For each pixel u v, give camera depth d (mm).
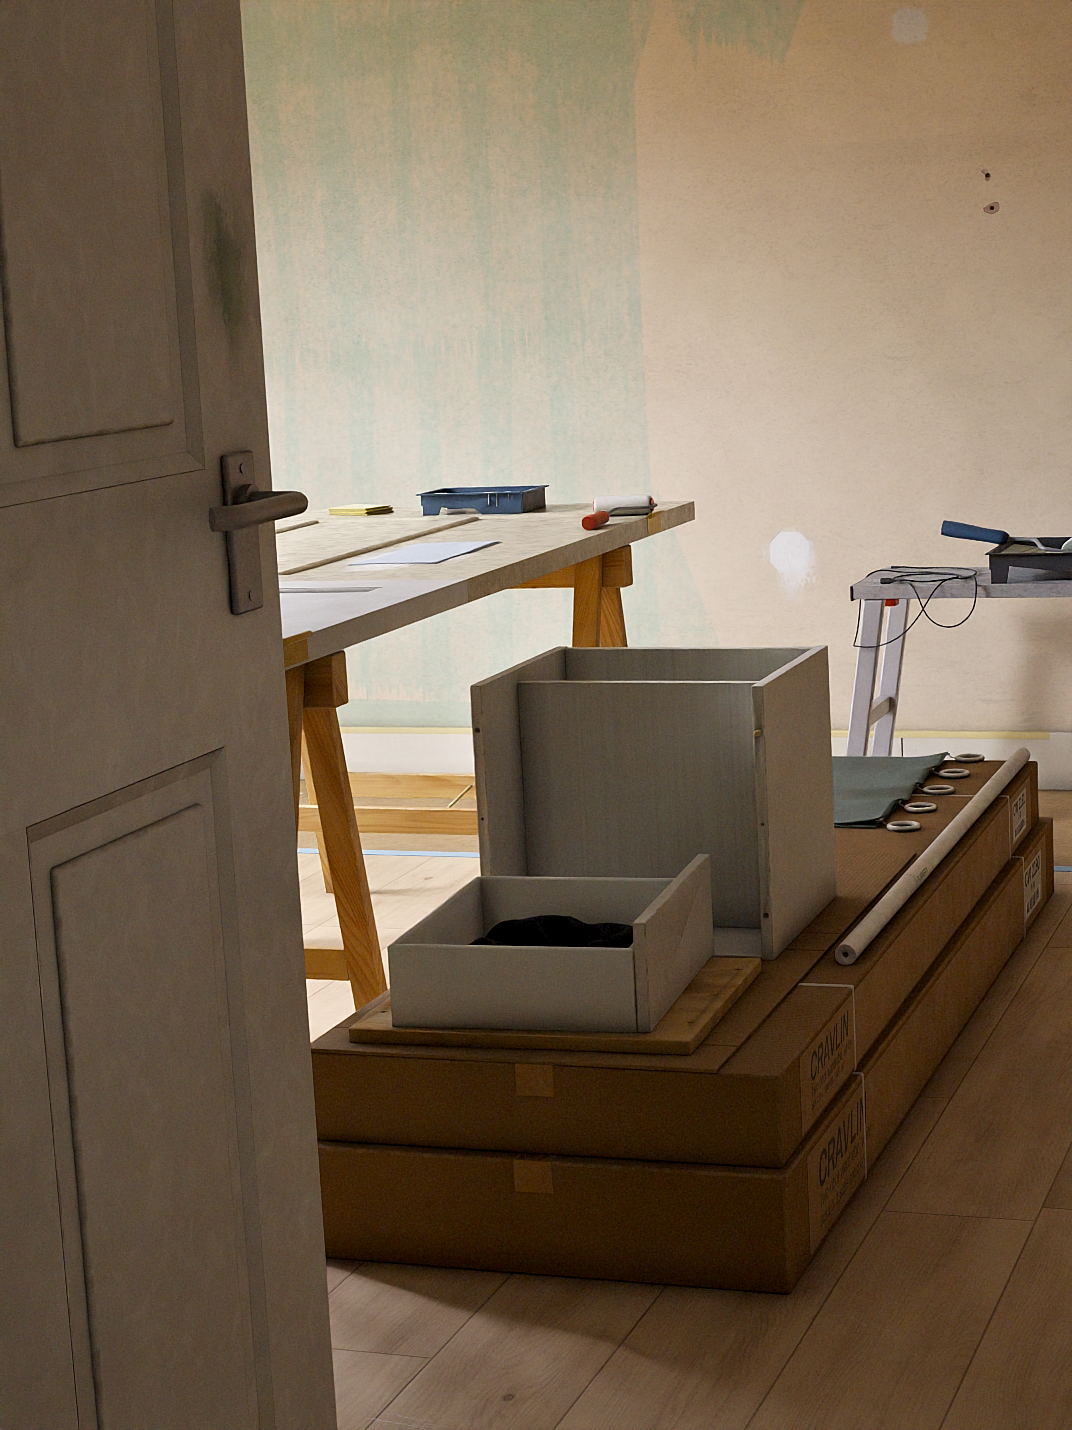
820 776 3700
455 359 6040
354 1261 3183
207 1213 1811
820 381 5771
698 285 5824
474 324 6011
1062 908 4706
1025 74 5517
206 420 1799
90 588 1651
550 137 5878
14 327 1568
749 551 5889
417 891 5105
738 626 5927
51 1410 1610
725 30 5709
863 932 3504
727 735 3578
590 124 5843
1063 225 5544
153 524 1729
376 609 3544
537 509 4933
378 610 3543
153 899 1736
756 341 5803
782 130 5705
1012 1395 2709
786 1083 3021
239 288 1843
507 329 5987
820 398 5777
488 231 5962
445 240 5999
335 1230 3185
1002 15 5512
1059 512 5649
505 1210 3106
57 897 1621
